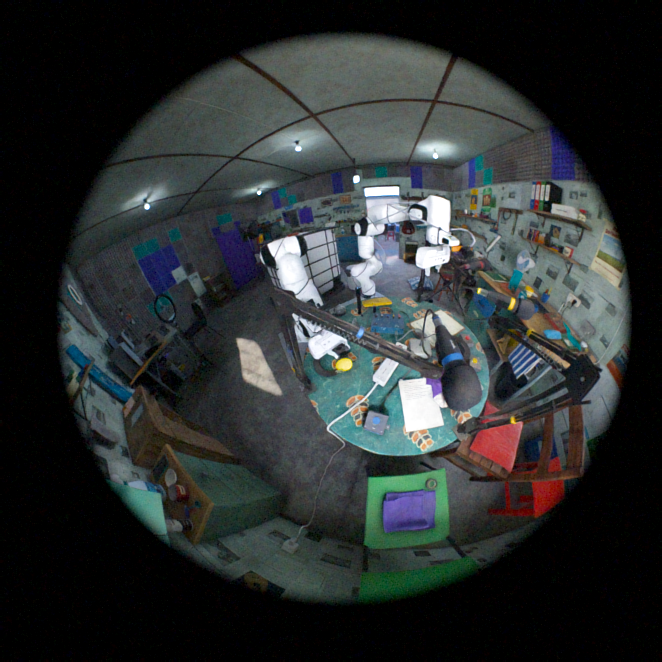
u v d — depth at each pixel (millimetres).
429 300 2194
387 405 508
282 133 884
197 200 1661
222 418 1088
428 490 366
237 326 2380
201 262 2667
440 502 300
